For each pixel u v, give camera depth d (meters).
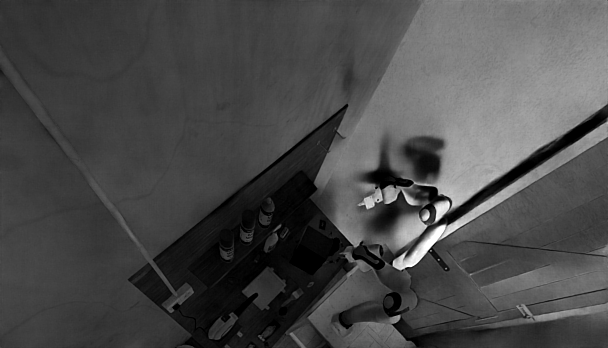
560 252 1.347
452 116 1.254
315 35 0.683
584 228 1.217
